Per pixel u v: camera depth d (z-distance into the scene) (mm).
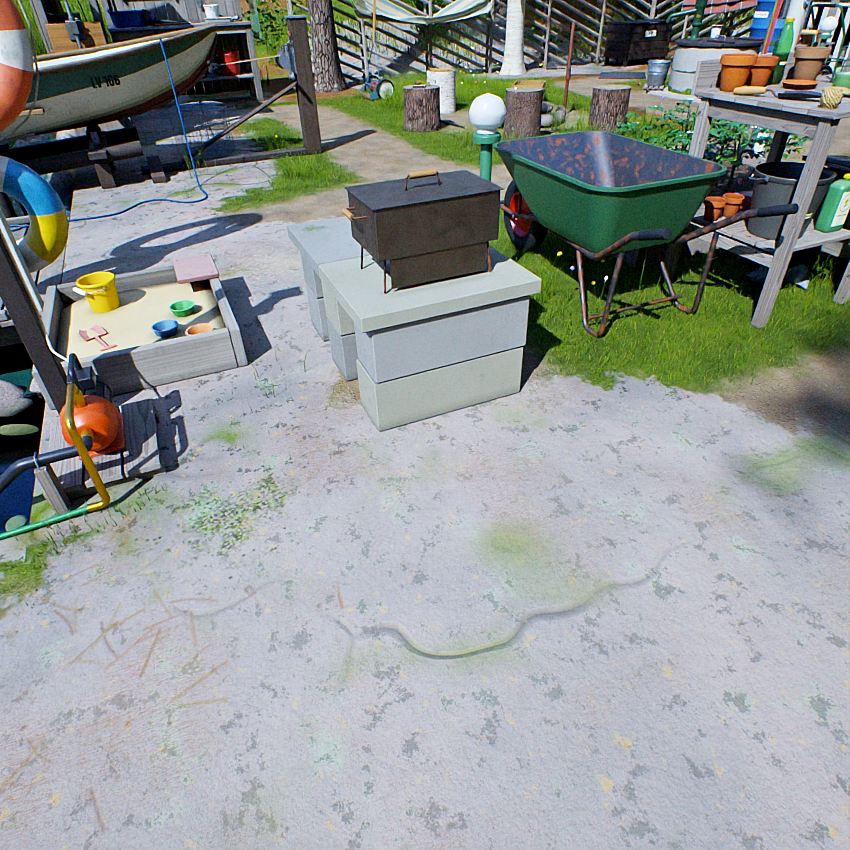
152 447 1815
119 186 4485
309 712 1201
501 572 1472
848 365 2194
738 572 1452
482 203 1739
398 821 1041
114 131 4767
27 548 1577
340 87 8139
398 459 1831
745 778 1081
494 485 1725
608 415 1985
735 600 1388
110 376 2111
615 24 9389
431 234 1726
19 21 2273
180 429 1986
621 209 2156
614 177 2774
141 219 3823
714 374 2169
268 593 1440
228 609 1406
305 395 2130
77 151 4289
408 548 1542
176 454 1880
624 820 1033
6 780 1113
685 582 1433
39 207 2600
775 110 2147
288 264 3137
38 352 1816
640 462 1789
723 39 6920
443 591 1430
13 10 2246
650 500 1659
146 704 1224
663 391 2090
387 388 1853
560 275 2926
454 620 1365
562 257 3068
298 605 1409
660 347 2336
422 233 1713
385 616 1378
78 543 1587
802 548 1507
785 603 1378
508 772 1100
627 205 2152
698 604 1382
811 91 2125
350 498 1698
